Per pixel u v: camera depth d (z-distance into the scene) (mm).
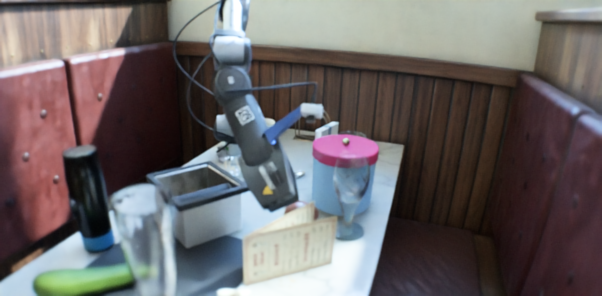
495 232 1069
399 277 1050
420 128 1296
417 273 1067
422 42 1206
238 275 636
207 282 613
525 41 1092
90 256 655
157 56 1364
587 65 694
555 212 641
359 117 1358
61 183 1024
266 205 630
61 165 1017
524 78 1001
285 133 1385
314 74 1363
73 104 1040
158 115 1426
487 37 1130
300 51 1334
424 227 1309
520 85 1024
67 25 1022
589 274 470
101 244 660
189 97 1576
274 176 636
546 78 956
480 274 1108
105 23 1163
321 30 1306
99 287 546
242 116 674
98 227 648
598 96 629
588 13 654
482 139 1234
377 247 734
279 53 1362
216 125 1074
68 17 1019
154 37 1412
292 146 1259
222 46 699
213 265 657
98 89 1116
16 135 864
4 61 853
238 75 687
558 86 856
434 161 1315
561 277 559
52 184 993
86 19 1085
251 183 639
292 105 1431
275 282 628
